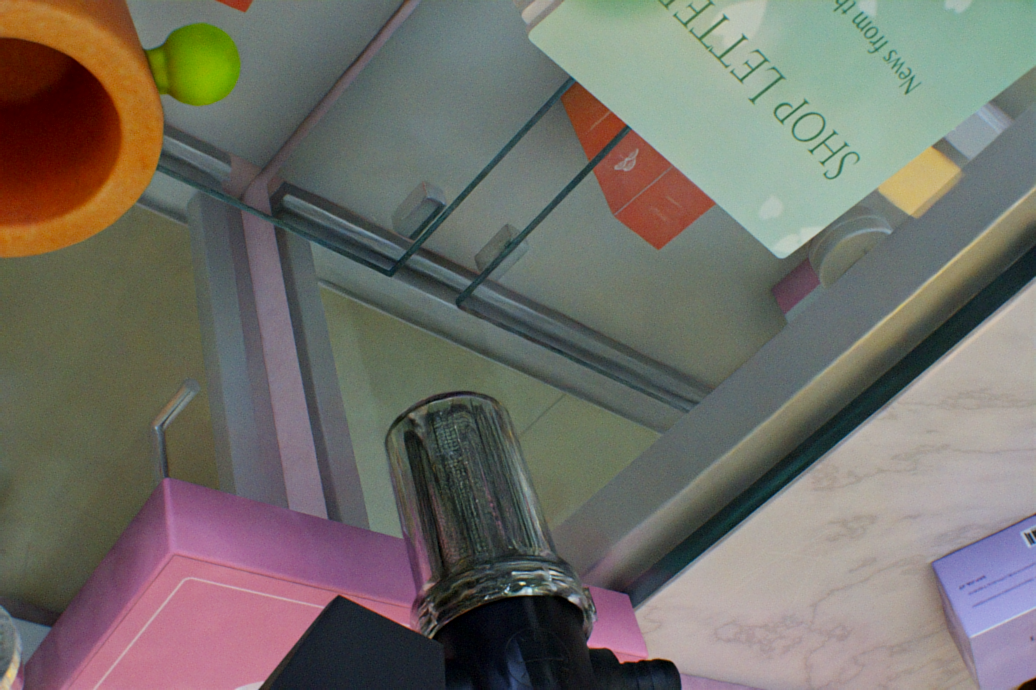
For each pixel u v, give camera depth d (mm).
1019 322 403
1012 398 431
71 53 221
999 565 482
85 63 223
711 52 289
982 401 428
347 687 103
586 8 274
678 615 475
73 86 256
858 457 433
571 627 319
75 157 250
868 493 449
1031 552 480
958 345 406
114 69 225
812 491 440
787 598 485
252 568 357
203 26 243
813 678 537
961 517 476
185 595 358
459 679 307
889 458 437
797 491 438
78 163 249
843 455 430
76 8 218
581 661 313
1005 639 479
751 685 527
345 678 104
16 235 245
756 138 309
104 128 244
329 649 104
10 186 249
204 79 241
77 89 255
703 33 285
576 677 307
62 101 257
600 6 274
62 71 258
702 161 310
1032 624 476
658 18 279
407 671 107
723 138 307
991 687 507
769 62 294
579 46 280
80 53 222
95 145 247
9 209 247
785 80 299
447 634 318
